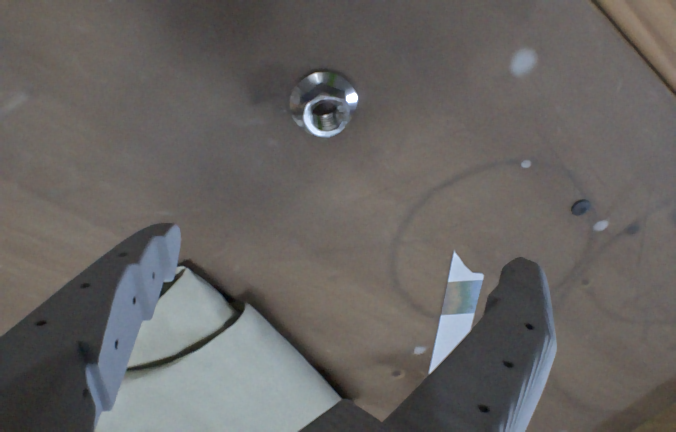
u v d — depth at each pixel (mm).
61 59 163
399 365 267
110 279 100
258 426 247
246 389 230
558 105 194
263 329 223
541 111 195
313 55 172
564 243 234
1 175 182
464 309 249
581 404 309
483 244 228
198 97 175
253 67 172
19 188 186
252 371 226
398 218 214
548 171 210
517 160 205
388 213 212
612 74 190
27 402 76
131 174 188
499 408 79
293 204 204
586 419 319
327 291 232
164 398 229
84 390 90
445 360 86
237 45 167
